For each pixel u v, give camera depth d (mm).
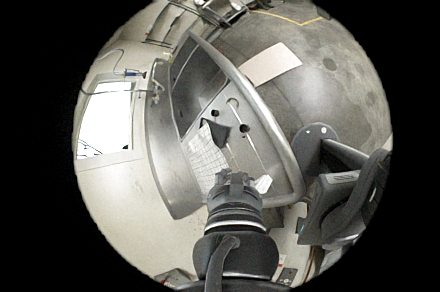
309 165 638
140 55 518
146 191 338
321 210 108
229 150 331
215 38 1314
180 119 662
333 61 356
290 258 191
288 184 218
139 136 430
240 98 278
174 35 934
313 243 89
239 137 301
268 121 217
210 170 419
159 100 607
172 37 959
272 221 500
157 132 514
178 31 879
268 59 872
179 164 546
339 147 272
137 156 379
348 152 184
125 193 225
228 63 263
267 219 526
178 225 355
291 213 691
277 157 234
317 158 588
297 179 185
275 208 486
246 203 80
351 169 141
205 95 848
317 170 588
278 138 208
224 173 185
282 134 208
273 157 241
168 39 952
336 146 306
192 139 481
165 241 226
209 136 367
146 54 613
